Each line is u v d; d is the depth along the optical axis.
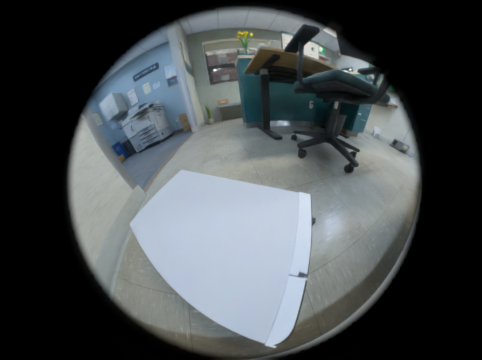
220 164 0.594
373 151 0.620
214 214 0.184
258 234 0.148
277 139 0.797
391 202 0.208
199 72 1.434
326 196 0.333
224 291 0.088
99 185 0.171
